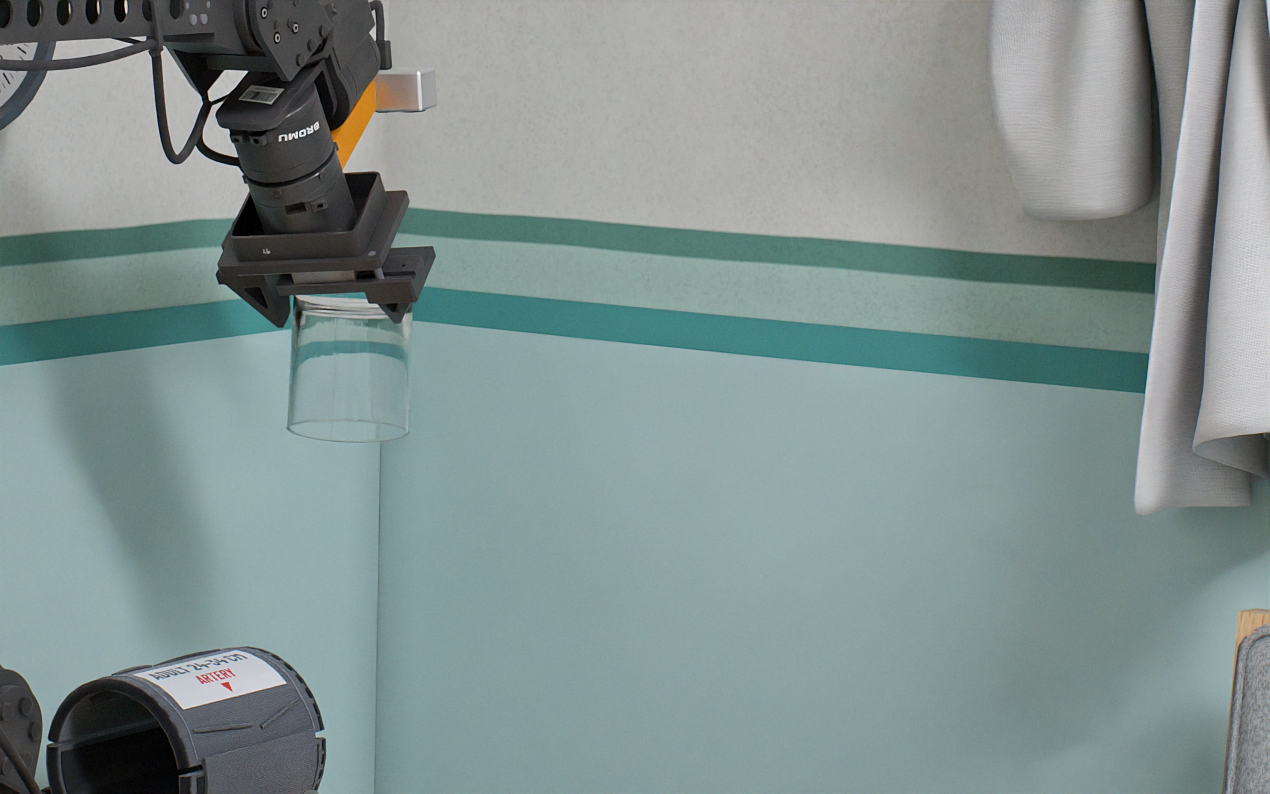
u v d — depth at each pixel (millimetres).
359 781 2491
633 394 2366
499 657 2436
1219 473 2009
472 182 2448
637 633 2365
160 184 2293
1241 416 1911
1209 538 2106
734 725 2318
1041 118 2097
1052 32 2107
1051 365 2172
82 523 2238
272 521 2400
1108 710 2148
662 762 2353
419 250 2052
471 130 2448
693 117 2336
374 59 2057
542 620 2414
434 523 2470
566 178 2399
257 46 1949
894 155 2242
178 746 2015
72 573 2231
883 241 2247
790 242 2290
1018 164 2109
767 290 2301
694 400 2336
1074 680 2162
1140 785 2134
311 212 2016
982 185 2203
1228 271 1938
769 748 2301
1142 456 1954
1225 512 2099
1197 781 2110
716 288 2325
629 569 2369
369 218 2031
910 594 2235
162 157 2294
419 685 2480
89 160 2235
